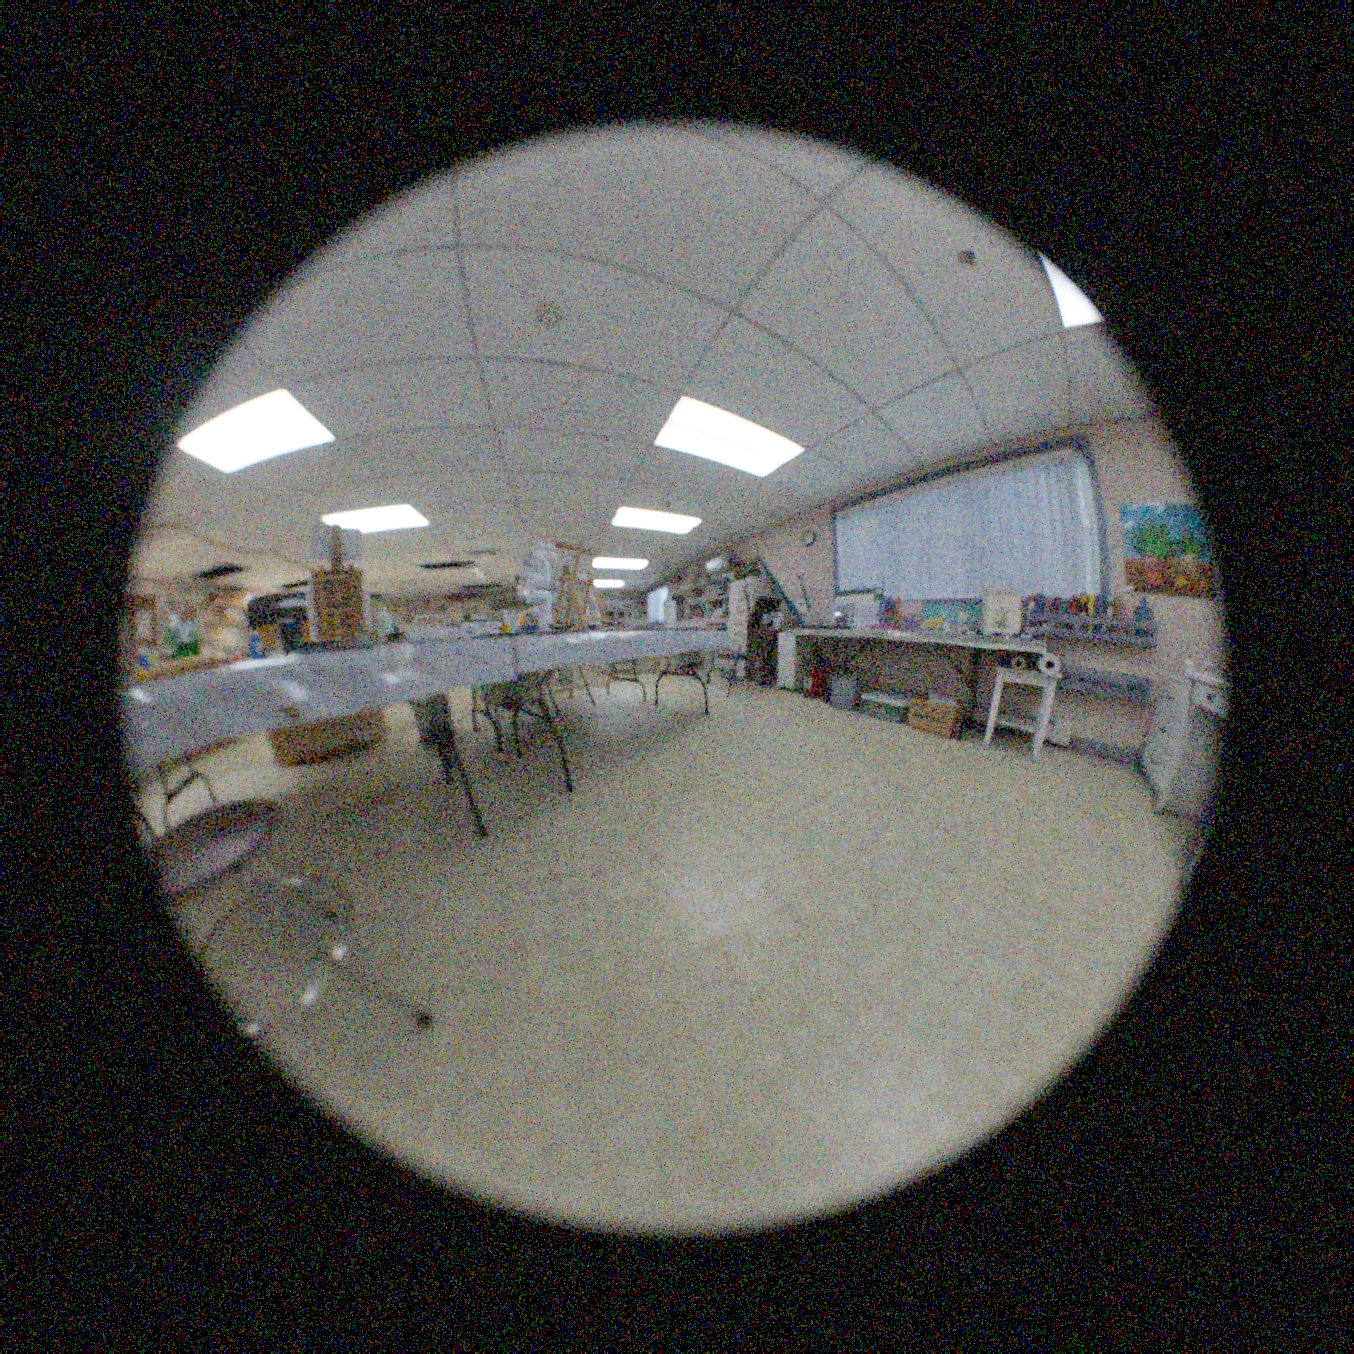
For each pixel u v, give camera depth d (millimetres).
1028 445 791
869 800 954
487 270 354
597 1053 247
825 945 434
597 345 866
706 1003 347
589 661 1060
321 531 744
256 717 237
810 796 1045
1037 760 893
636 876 693
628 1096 180
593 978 394
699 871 710
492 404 1116
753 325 752
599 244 363
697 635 1807
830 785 1108
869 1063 177
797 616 3290
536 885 628
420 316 424
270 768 803
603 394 1223
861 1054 197
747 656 2995
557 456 1811
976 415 853
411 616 6479
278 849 398
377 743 1451
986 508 1262
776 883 640
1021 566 1134
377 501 1674
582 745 1662
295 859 407
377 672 472
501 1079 167
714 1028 298
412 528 2438
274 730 831
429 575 4527
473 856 693
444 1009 253
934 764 1131
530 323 664
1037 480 847
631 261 450
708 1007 339
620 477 2265
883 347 697
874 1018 251
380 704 478
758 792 1115
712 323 763
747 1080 200
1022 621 1169
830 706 2362
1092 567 689
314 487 1081
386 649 493
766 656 3807
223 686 174
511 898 569
